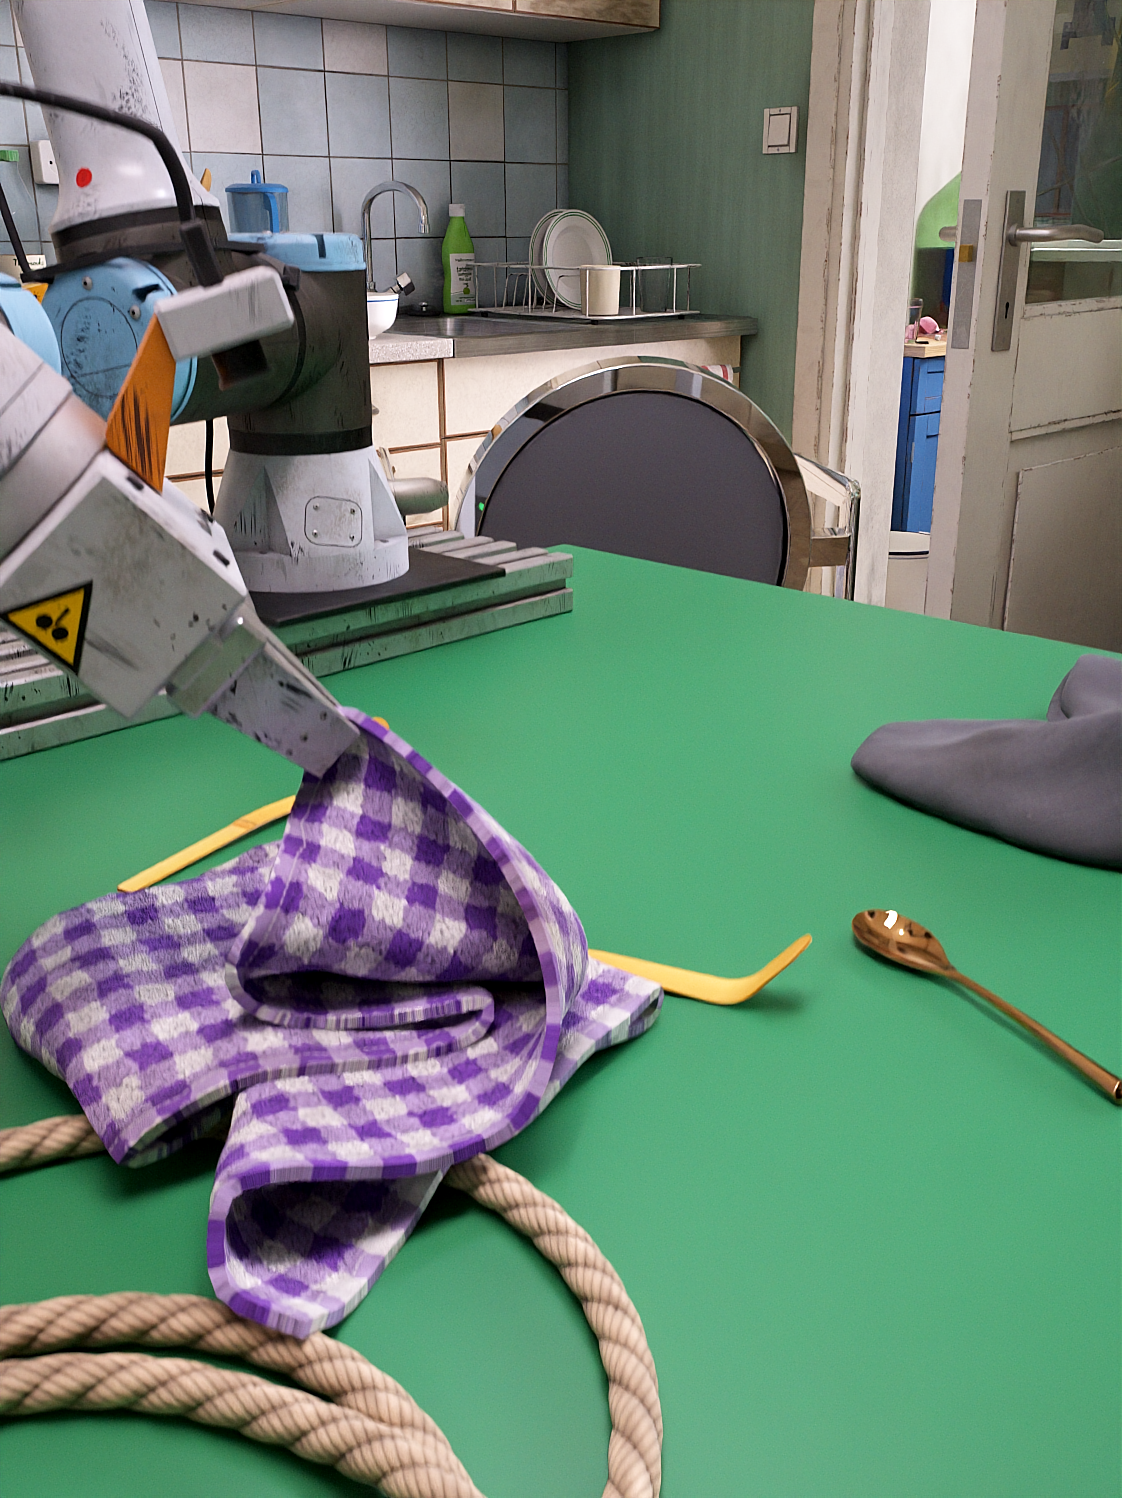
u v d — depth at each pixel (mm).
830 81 2773
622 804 693
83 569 396
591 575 1139
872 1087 468
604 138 3231
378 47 2928
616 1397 332
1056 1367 355
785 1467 326
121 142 748
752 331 3011
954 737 722
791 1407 343
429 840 482
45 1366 340
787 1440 334
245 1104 415
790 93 2856
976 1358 357
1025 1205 412
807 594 1079
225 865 574
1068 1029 501
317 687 481
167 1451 331
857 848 644
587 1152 435
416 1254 393
